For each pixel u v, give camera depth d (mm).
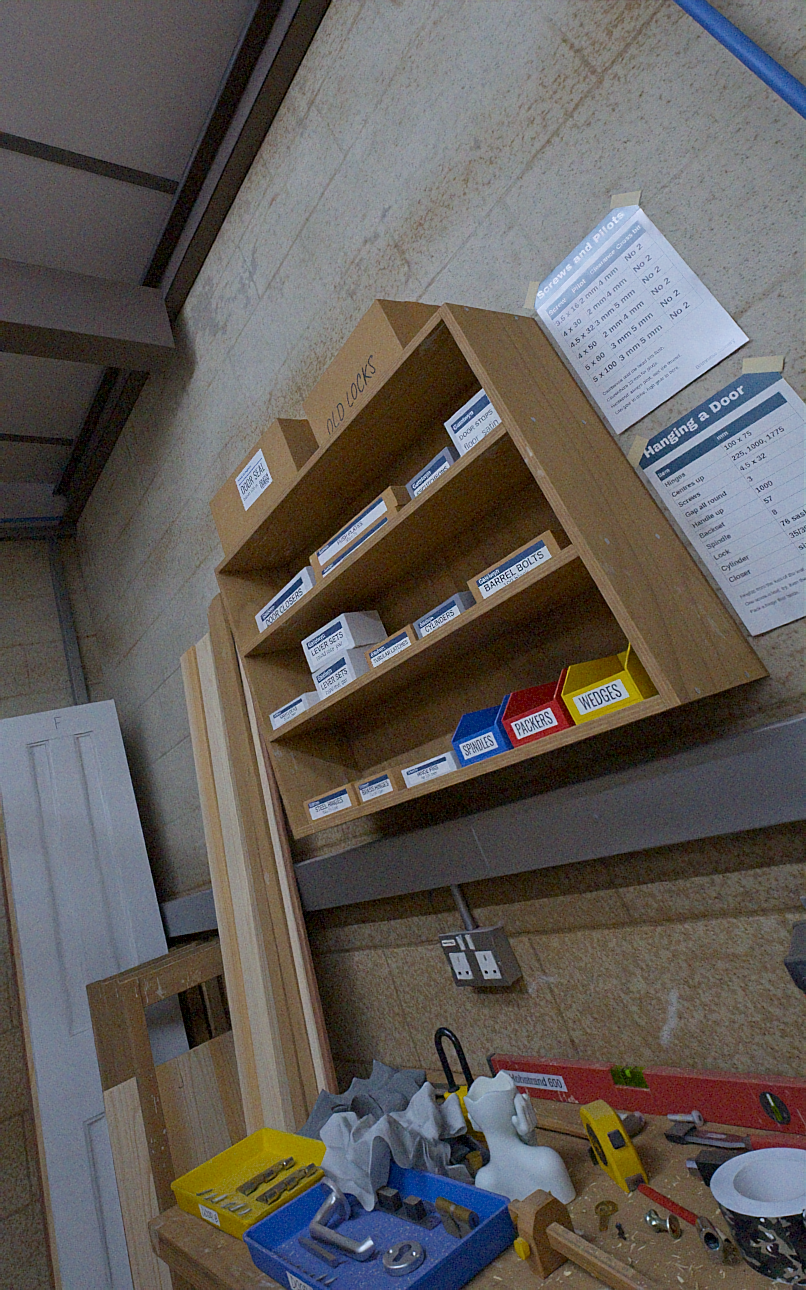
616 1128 870
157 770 2617
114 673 3008
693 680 810
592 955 1108
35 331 2013
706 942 961
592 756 1102
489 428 1036
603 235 1070
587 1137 966
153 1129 1646
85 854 2345
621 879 1065
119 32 1840
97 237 2368
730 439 923
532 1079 1149
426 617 1185
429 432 1380
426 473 1180
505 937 1248
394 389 1212
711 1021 957
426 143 1386
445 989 1380
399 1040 1498
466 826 1200
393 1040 1514
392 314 1205
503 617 1084
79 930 2216
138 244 2431
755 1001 911
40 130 2013
